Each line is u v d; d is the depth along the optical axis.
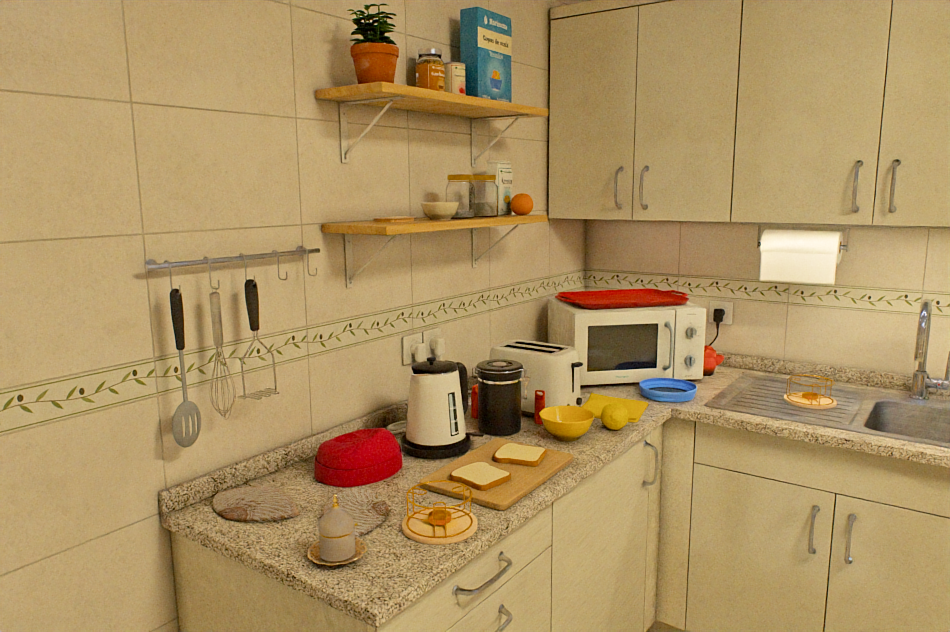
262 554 1.319
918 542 1.872
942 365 2.275
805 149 2.113
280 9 1.613
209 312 1.540
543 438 1.916
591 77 2.472
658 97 2.346
